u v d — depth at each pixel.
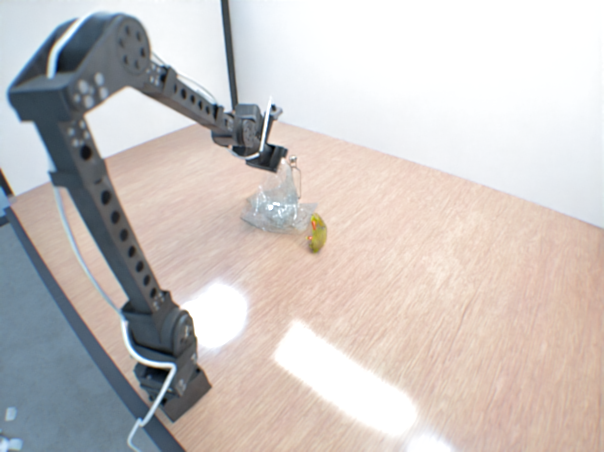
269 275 0.791
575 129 0.872
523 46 0.857
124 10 1.139
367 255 0.848
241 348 0.632
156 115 1.440
